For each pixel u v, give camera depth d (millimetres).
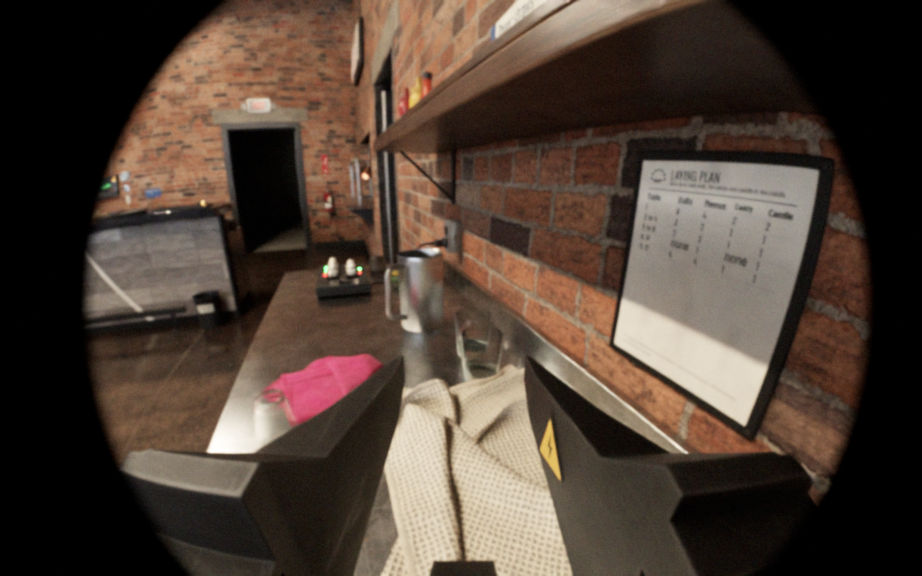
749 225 313
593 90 288
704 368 378
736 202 322
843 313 245
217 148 4917
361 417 84
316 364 680
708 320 368
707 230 357
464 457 449
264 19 4513
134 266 2674
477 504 403
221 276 3009
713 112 321
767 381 310
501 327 870
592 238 550
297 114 5192
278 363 700
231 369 2317
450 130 604
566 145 582
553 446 94
